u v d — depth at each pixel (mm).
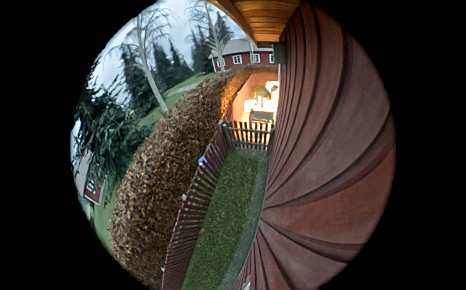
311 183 266
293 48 328
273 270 162
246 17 217
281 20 176
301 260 91
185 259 891
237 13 144
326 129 226
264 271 230
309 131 341
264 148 2516
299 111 471
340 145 138
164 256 810
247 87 4180
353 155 88
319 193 214
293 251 163
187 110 1788
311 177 277
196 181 1453
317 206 182
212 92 2580
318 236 106
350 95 75
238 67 4990
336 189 136
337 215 85
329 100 170
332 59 80
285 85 807
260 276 197
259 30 446
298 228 230
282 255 206
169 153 1542
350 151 99
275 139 1623
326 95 181
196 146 2406
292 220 312
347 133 110
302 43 194
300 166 445
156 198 1248
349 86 67
